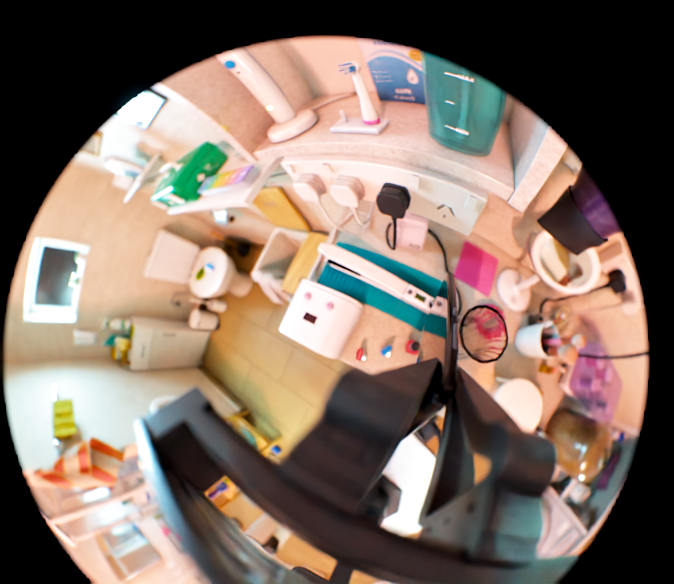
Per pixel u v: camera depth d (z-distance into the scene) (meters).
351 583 1.287
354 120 0.090
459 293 0.333
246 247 1.479
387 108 0.082
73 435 0.326
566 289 0.130
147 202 0.668
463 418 0.056
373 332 0.409
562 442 0.172
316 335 0.375
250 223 0.967
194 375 1.554
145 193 0.592
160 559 0.777
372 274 0.352
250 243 1.491
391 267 0.385
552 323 0.172
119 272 0.780
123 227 0.622
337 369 1.274
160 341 1.202
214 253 1.093
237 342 1.574
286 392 1.416
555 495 0.355
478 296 0.322
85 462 0.297
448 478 0.055
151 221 0.798
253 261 1.501
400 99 0.068
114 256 0.678
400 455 0.436
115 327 0.861
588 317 0.160
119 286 0.831
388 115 0.084
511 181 0.058
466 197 0.114
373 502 0.388
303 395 1.367
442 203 0.144
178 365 1.472
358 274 0.395
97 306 0.708
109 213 0.453
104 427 0.536
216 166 0.254
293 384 1.392
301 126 0.107
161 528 1.166
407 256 0.373
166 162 0.307
